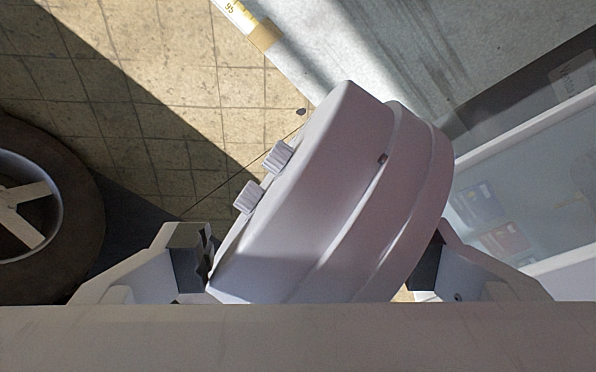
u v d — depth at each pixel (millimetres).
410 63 378
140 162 1494
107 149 1444
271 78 1223
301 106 1302
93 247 1288
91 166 1510
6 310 76
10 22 1089
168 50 1151
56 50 1150
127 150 1448
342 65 380
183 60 1175
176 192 1624
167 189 1610
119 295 88
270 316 71
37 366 63
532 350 62
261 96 1273
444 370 59
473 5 336
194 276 112
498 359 61
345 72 385
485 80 391
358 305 74
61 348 66
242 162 1495
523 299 83
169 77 1219
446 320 68
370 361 61
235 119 1342
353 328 67
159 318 71
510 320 68
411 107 417
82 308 75
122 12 1067
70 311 74
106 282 93
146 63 1182
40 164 1288
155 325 70
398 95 405
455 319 68
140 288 101
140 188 1605
